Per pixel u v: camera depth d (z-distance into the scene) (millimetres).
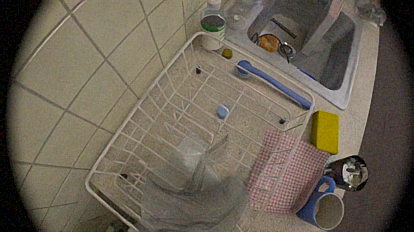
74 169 338
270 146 439
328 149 415
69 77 228
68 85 234
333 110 483
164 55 445
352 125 473
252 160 437
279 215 402
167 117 459
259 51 522
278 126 463
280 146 432
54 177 286
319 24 586
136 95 433
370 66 540
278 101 482
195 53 514
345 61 556
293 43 749
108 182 407
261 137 453
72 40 201
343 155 447
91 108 308
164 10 339
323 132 427
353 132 467
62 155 287
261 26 703
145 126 450
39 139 222
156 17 332
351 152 450
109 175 412
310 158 431
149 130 448
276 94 488
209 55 513
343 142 457
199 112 465
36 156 229
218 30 427
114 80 328
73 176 344
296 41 754
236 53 519
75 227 446
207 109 468
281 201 405
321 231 390
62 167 300
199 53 514
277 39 721
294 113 475
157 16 332
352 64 532
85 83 266
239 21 542
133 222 1167
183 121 457
